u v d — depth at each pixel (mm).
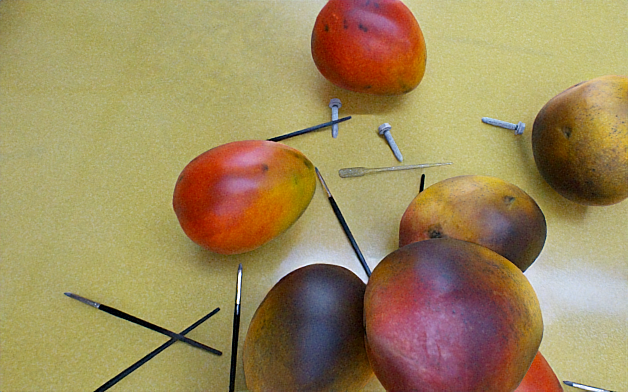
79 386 398
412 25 441
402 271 264
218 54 542
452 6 580
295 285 322
